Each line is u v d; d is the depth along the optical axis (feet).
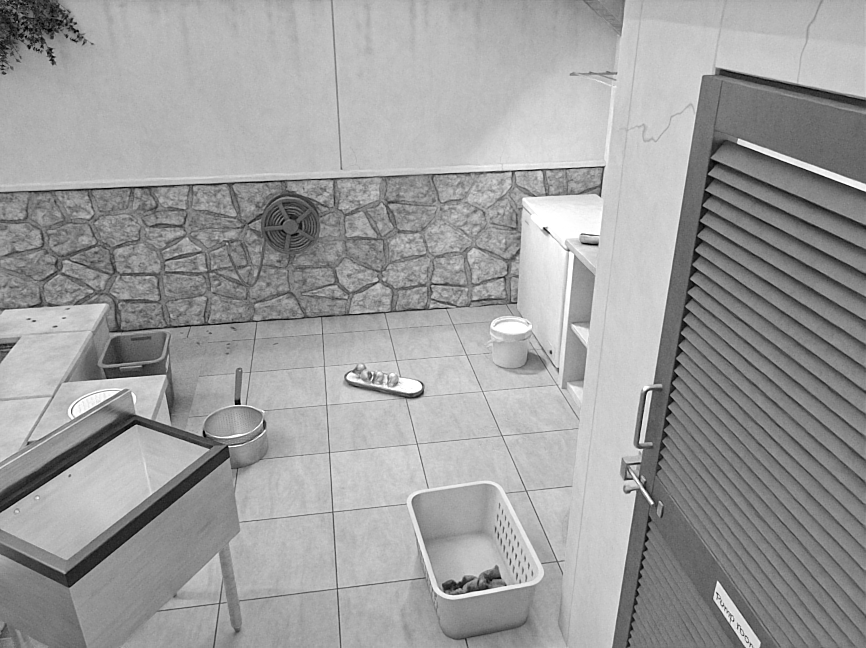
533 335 15.581
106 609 6.345
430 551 9.684
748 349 4.201
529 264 15.278
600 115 15.510
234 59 13.879
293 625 8.606
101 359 11.955
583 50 14.852
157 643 8.384
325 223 15.480
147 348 12.942
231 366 14.388
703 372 4.744
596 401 6.805
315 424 12.494
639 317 5.738
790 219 3.763
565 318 13.011
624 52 5.665
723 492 4.588
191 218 15.014
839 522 3.504
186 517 7.084
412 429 12.341
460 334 15.641
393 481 11.064
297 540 9.909
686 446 5.033
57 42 13.282
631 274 5.829
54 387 10.631
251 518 10.319
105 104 13.866
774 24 3.834
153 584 6.837
